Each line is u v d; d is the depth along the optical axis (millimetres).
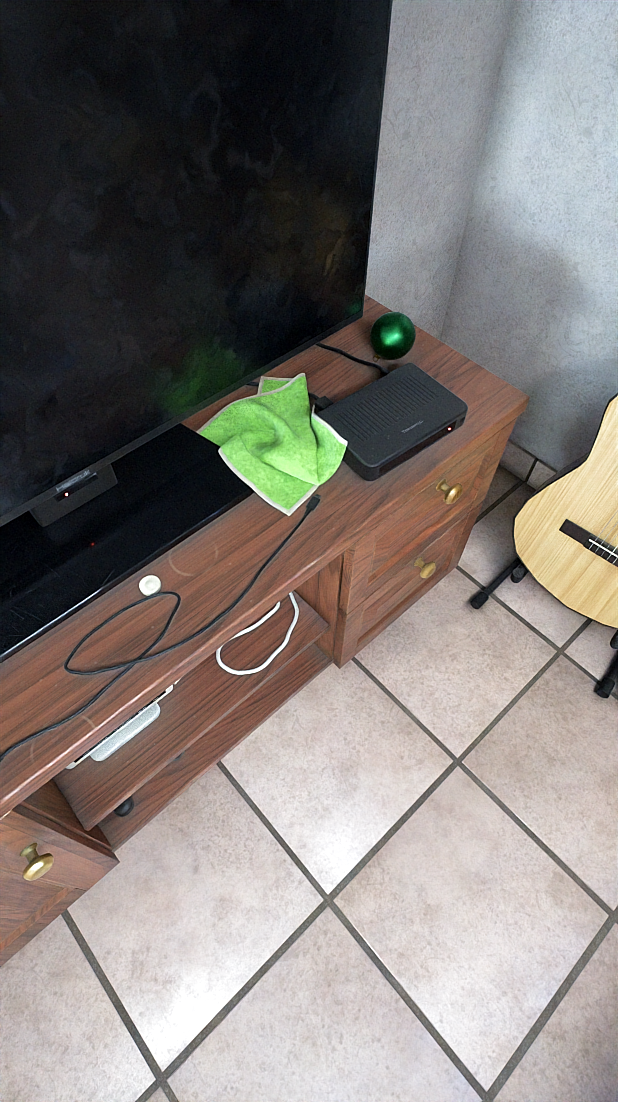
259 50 528
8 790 580
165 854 1041
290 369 928
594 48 907
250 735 1157
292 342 808
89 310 573
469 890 1013
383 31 602
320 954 962
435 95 959
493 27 953
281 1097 866
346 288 814
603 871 1031
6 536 729
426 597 1331
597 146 978
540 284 1191
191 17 474
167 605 695
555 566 1162
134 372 657
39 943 968
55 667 651
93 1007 922
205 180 571
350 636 1050
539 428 1398
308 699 1198
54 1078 876
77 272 541
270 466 789
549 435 1388
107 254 550
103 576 698
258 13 507
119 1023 912
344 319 855
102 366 623
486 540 1418
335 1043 900
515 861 1039
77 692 636
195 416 869
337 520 766
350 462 800
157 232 570
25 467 637
